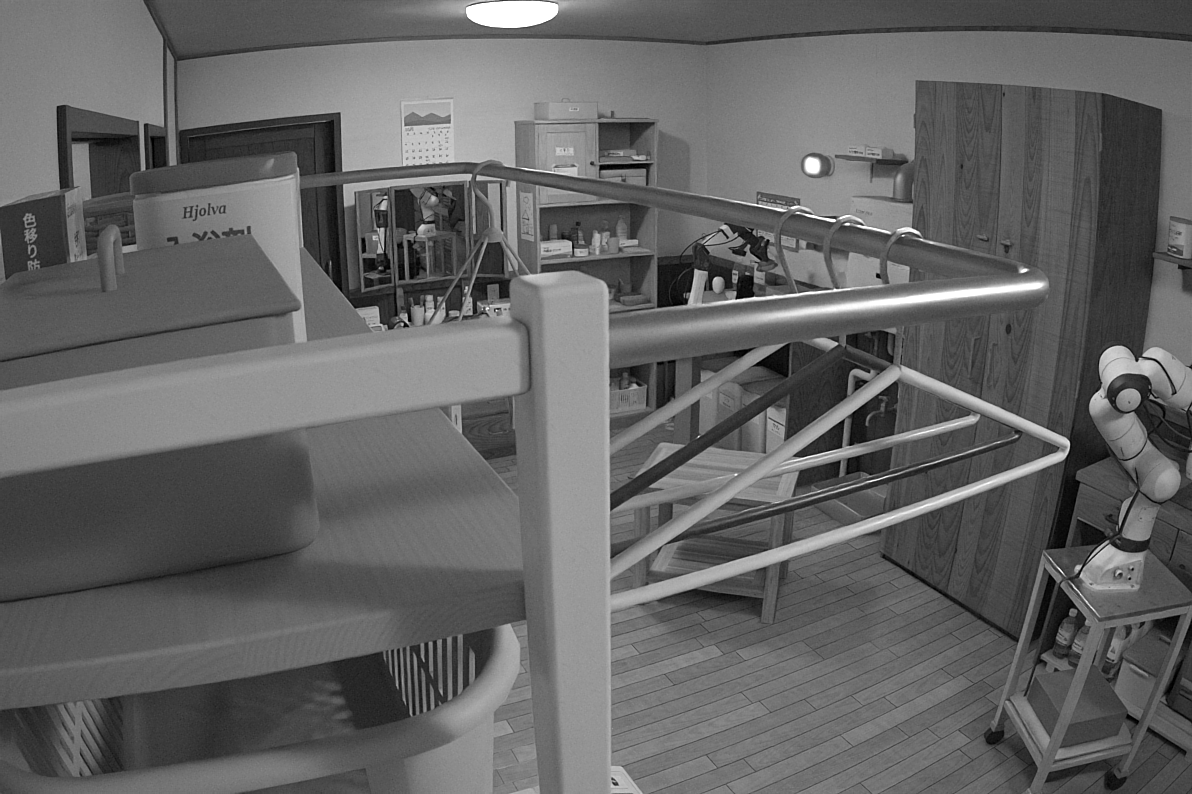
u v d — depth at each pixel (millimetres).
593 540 248
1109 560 1945
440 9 3266
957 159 2881
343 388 205
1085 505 2511
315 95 4154
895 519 464
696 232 5430
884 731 2542
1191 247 2280
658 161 5163
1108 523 2421
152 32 2350
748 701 2754
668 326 243
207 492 258
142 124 2093
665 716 2695
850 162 4103
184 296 269
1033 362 2719
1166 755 2158
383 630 252
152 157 2855
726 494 401
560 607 250
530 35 4557
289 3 2657
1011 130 2614
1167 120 2408
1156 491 1799
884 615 3215
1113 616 1828
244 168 438
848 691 2768
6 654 205
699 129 5219
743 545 3534
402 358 210
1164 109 2408
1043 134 2488
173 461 250
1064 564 2095
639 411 5248
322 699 589
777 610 3299
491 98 4591
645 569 3302
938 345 3150
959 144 2855
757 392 4523
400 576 271
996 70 3116
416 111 4419
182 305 254
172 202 430
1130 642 2508
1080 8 2246
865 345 4236
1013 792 2168
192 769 258
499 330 221
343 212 4413
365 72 4234
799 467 540
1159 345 2642
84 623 228
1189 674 2248
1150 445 1893
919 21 3259
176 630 232
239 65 3914
